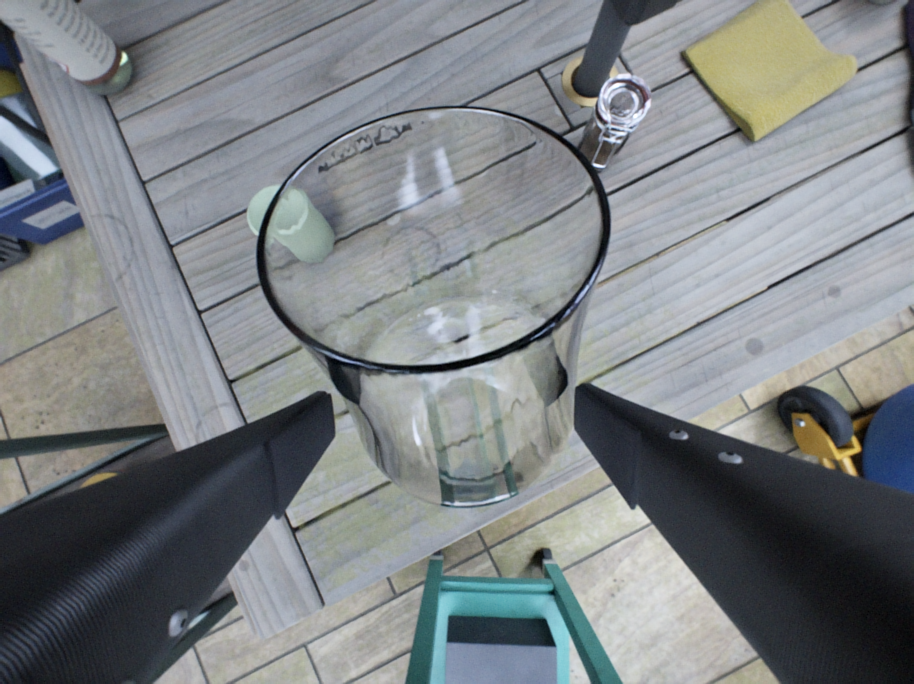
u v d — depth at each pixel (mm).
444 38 500
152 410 1199
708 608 1097
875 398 1149
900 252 451
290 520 436
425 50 495
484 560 1127
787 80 464
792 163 466
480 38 494
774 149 469
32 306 1246
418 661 647
